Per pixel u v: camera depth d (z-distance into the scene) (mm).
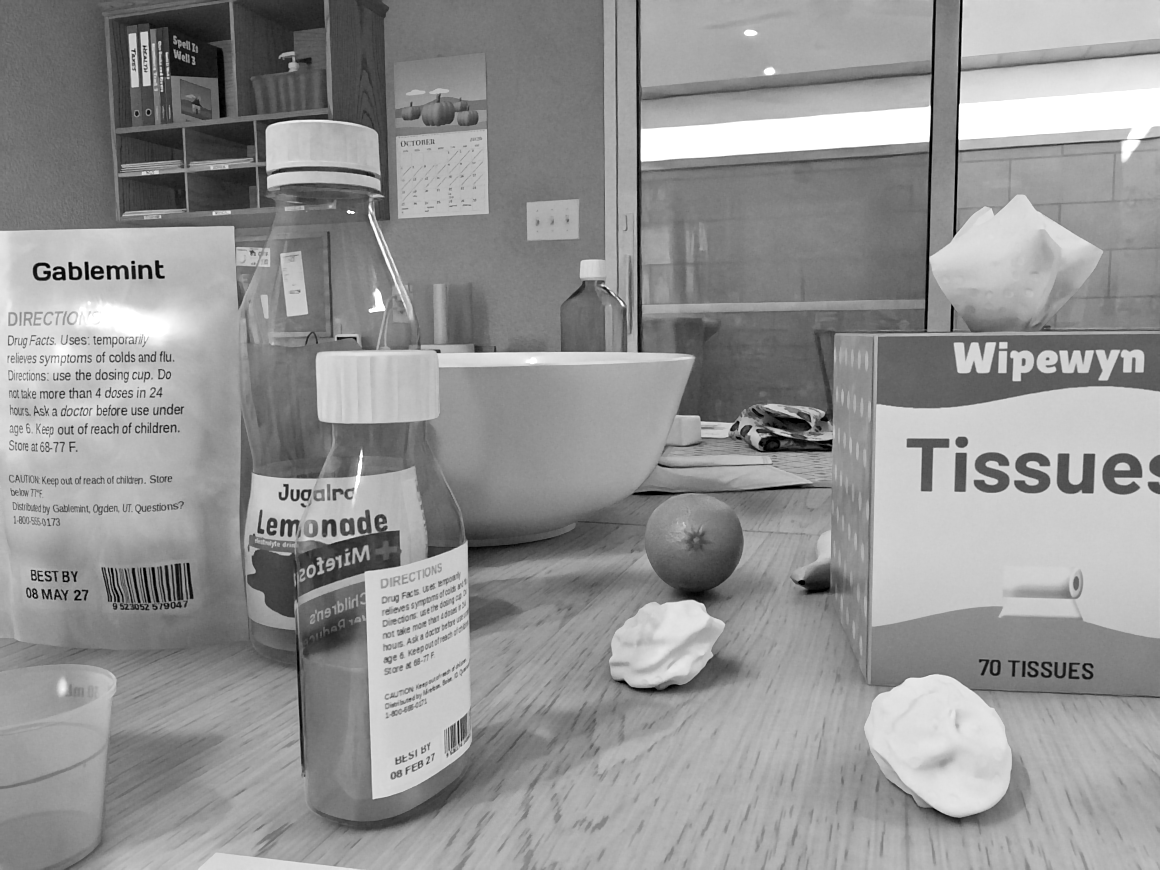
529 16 2726
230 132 2855
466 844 238
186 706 329
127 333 382
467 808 256
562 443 512
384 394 240
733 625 412
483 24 2772
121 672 363
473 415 490
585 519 649
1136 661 326
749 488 758
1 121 2567
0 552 400
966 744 245
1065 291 354
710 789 265
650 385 536
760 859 230
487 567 519
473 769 279
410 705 245
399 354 241
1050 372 321
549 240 2773
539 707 324
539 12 2716
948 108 2420
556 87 2722
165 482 381
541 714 318
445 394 484
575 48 2694
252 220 2892
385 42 2875
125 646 388
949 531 331
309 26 2912
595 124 2697
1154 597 323
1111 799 257
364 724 240
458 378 481
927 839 238
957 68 2405
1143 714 313
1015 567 329
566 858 231
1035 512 326
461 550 263
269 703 330
